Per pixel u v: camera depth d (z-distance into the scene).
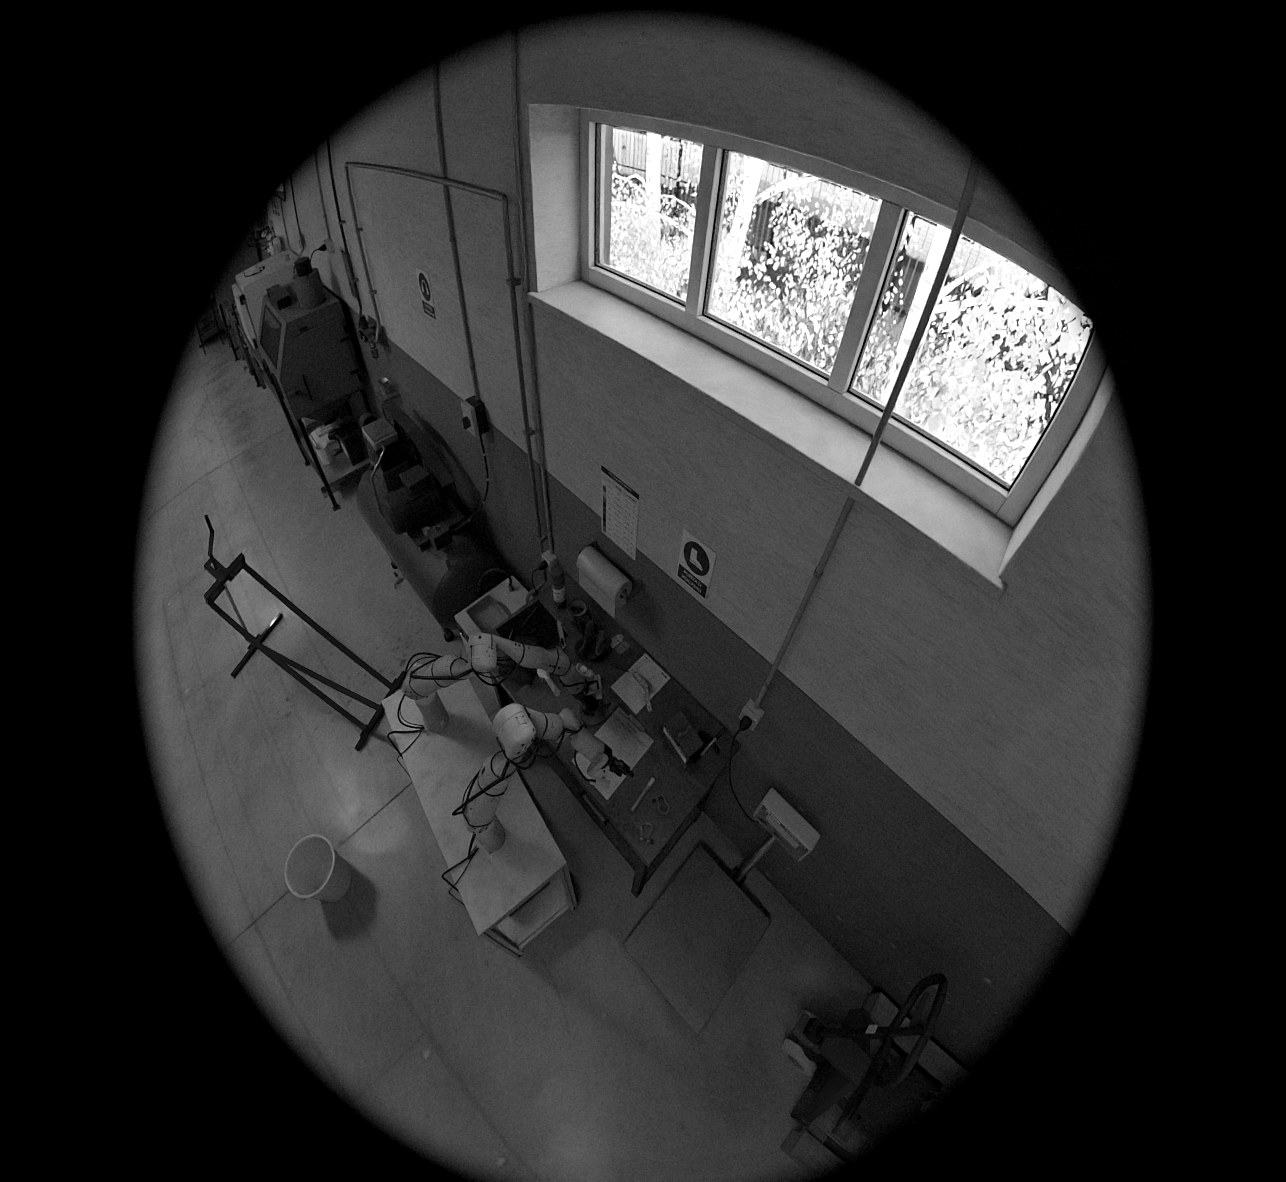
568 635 2.207
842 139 0.714
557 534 2.305
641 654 2.176
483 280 1.725
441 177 1.589
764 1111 1.832
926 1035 1.075
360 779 2.562
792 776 1.796
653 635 2.076
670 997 2.021
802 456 1.080
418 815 2.485
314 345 3.010
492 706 2.901
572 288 1.569
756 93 0.766
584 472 1.856
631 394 1.445
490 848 1.617
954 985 1.626
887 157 0.679
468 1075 1.836
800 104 0.726
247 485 3.940
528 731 1.192
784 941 2.265
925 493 1.031
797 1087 1.891
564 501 2.091
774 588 1.392
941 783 1.252
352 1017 1.896
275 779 2.495
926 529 0.955
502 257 1.572
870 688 1.296
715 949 2.149
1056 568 0.793
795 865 2.124
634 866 2.251
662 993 2.047
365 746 2.677
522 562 2.850
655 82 0.884
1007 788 1.088
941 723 1.164
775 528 1.281
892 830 1.502
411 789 2.563
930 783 1.283
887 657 1.203
